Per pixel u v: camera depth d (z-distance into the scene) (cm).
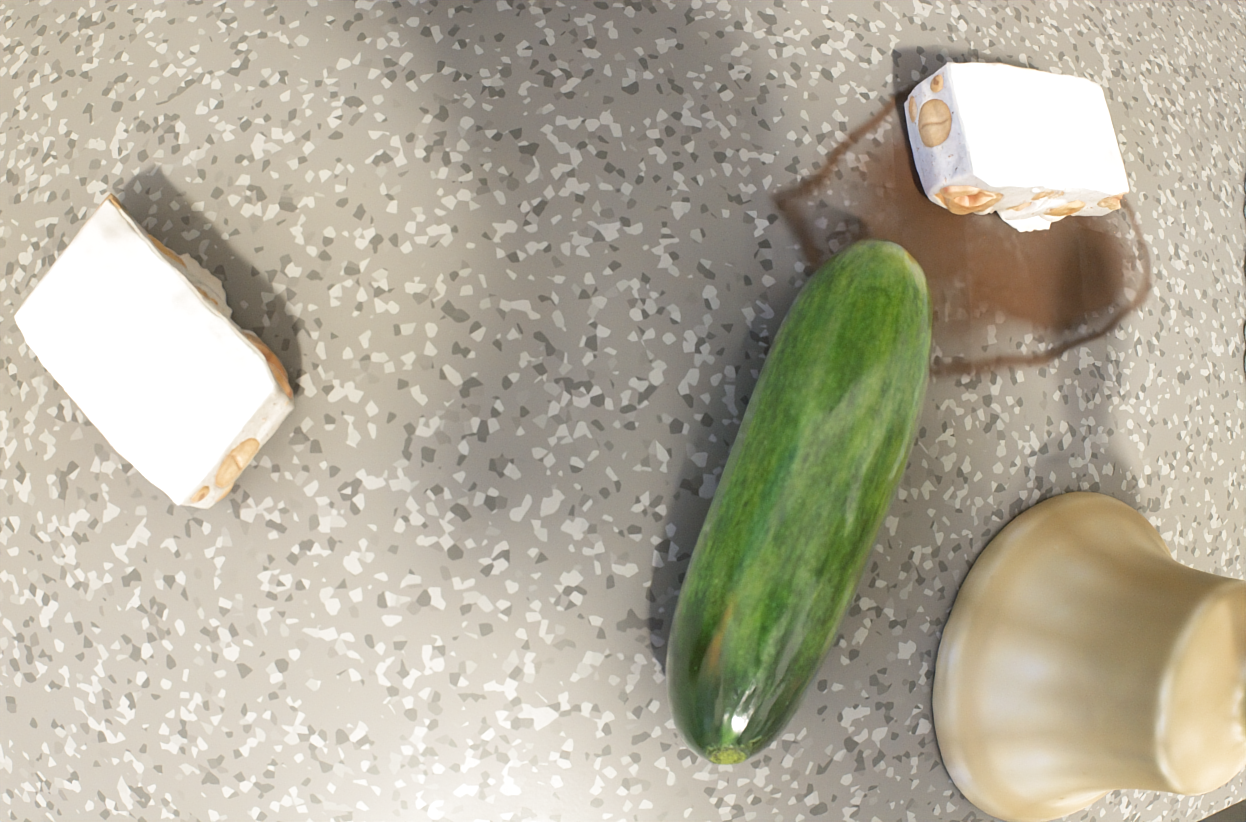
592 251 16.0
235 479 13.9
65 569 12.7
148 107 14.3
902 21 18.6
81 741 12.2
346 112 15.3
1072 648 14.2
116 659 12.7
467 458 14.9
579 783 14.4
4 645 12.1
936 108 16.4
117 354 11.5
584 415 15.5
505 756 14.2
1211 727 11.3
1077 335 18.4
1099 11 20.6
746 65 17.3
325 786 13.4
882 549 16.4
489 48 16.1
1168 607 12.9
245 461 12.8
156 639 13.0
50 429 13.0
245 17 15.0
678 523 15.6
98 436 13.3
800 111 17.5
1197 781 11.5
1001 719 15.0
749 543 13.1
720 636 12.8
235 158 14.6
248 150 14.7
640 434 15.7
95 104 14.0
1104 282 18.8
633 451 15.6
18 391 12.9
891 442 13.5
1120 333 18.8
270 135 14.8
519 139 16.0
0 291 13.1
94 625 12.7
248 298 14.4
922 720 16.1
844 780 15.6
